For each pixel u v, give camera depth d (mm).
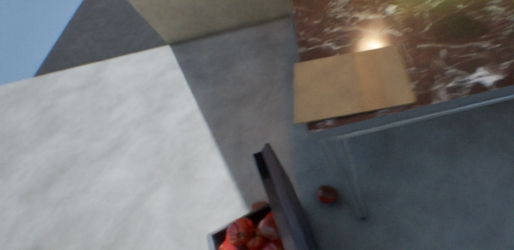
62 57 2072
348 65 510
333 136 490
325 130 449
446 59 487
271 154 695
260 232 835
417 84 467
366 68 499
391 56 506
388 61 500
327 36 569
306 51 554
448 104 452
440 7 565
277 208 621
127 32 2123
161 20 1765
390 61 499
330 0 636
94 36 2164
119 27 2180
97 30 2206
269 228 826
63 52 2107
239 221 879
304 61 539
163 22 1779
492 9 538
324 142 502
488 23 519
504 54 474
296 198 825
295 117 464
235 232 852
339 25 583
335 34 569
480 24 521
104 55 2002
